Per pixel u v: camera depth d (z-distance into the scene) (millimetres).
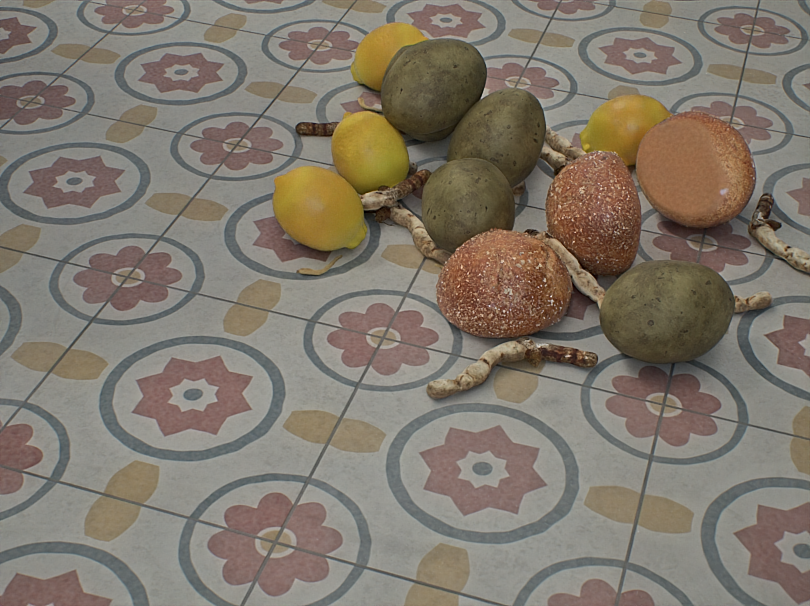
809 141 1146
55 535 752
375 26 1288
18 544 746
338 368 879
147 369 870
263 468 802
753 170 994
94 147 1088
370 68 1154
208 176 1060
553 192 952
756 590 742
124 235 990
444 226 939
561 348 885
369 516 774
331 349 894
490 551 757
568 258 936
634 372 889
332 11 1310
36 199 1023
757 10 1355
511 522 775
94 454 805
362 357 889
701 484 807
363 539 760
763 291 945
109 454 806
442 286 909
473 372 860
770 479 813
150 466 799
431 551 755
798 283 978
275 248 985
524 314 885
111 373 865
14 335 892
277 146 1101
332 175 958
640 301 855
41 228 993
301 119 1139
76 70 1191
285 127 1127
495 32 1289
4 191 1030
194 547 750
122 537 753
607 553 759
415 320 923
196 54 1226
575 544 764
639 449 829
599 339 915
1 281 939
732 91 1213
